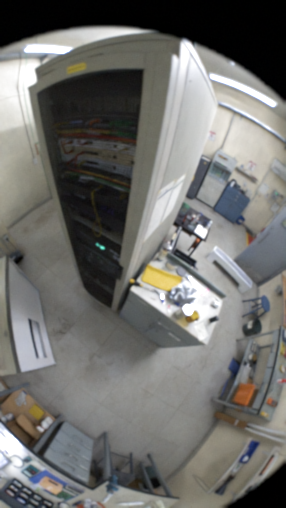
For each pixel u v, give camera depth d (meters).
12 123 1.142
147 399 1.330
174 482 0.524
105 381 1.448
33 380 1.412
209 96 0.177
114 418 1.228
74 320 1.780
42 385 1.393
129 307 1.254
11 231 2.538
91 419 1.221
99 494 0.285
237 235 2.627
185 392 1.328
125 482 0.519
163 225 0.933
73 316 1.803
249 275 2.027
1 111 0.836
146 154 0.281
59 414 1.232
